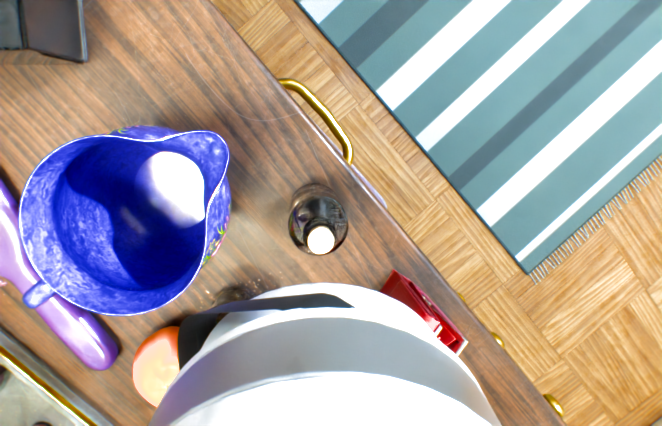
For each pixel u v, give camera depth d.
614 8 1.090
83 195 0.300
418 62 1.073
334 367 0.072
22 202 0.226
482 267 1.203
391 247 0.377
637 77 1.131
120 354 0.373
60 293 0.238
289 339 0.081
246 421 0.062
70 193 0.284
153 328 0.371
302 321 0.087
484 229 1.182
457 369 0.088
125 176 0.335
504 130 1.127
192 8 0.325
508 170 1.149
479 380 0.411
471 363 0.406
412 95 1.088
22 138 0.332
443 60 1.078
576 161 1.161
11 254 0.331
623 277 1.251
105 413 0.383
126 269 0.305
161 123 0.339
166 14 0.324
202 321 0.141
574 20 1.087
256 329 0.088
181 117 0.340
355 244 0.373
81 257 0.278
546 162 1.154
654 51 1.122
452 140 1.119
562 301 1.247
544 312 1.249
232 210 0.358
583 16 1.087
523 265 1.207
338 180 0.361
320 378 0.069
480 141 1.127
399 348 0.082
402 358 0.078
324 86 1.070
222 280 0.369
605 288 1.252
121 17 0.322
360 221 0.369
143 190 0.345
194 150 0.234
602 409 1.336
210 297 0.371
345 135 0.423
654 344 1.306
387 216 0.371
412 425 0.061
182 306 0.370
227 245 0.363
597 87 1.127
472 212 1.169
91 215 0.307
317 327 0.084
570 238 1.211
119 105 0.334
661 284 1.267
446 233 1.174
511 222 1.178
